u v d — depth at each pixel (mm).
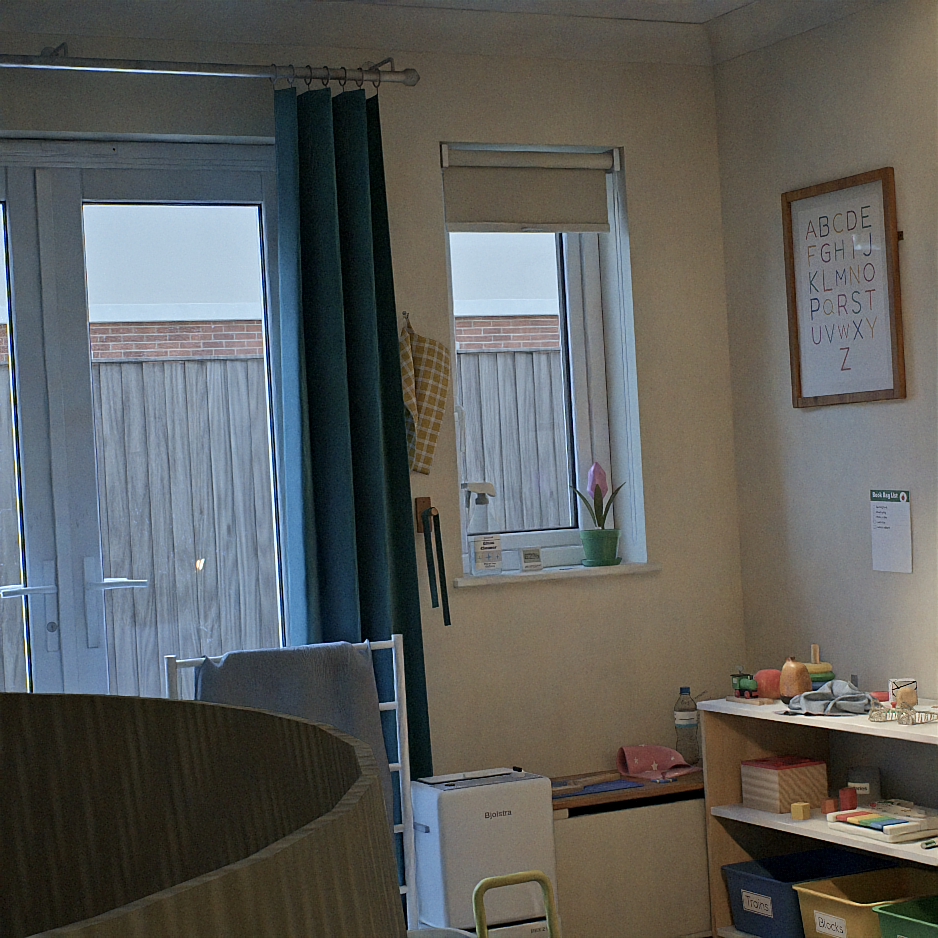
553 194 5332
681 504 5428
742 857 5007
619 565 5313
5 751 261
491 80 5200
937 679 4793
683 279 5448
